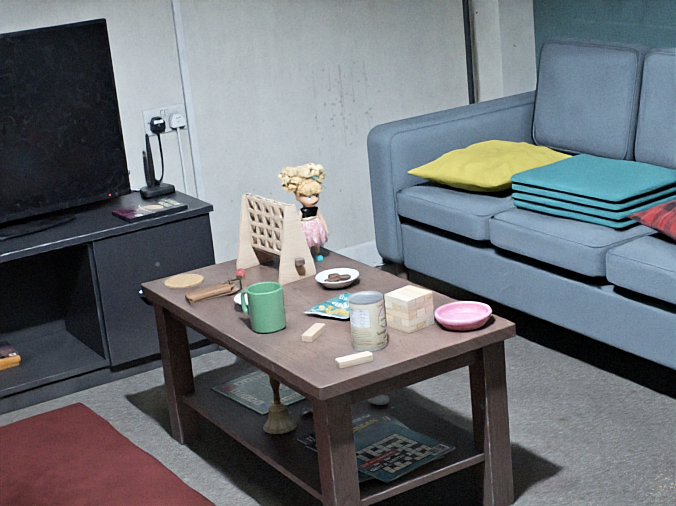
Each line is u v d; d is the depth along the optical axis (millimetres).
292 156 4422
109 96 3809
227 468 3198
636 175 3482
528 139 4337
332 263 3289
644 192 3362
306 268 3193
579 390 3448
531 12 4638
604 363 3608
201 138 4226
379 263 4693
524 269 3608
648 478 2942
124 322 3772
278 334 2826
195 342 3948
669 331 3153
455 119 4182
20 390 3666
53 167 3764
